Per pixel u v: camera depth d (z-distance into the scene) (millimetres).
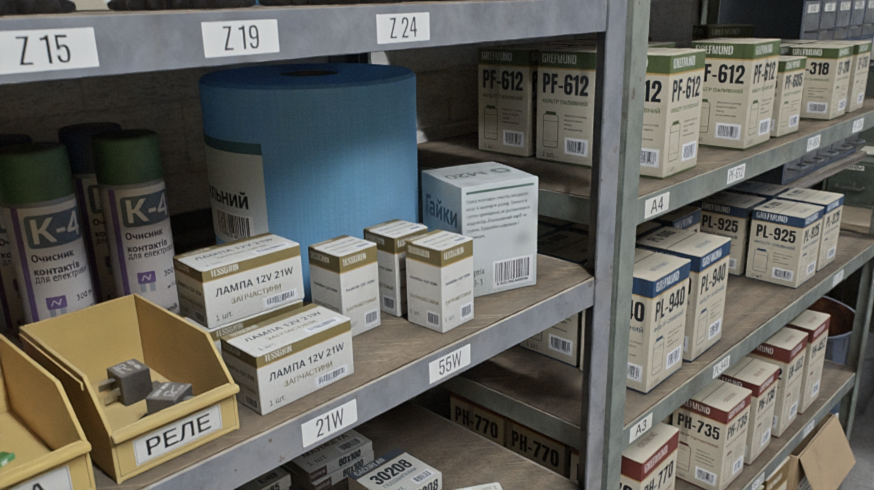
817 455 1830
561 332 1227
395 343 751
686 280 1160
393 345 746
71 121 929
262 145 797
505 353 1281
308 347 646
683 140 1052
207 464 569
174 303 820
